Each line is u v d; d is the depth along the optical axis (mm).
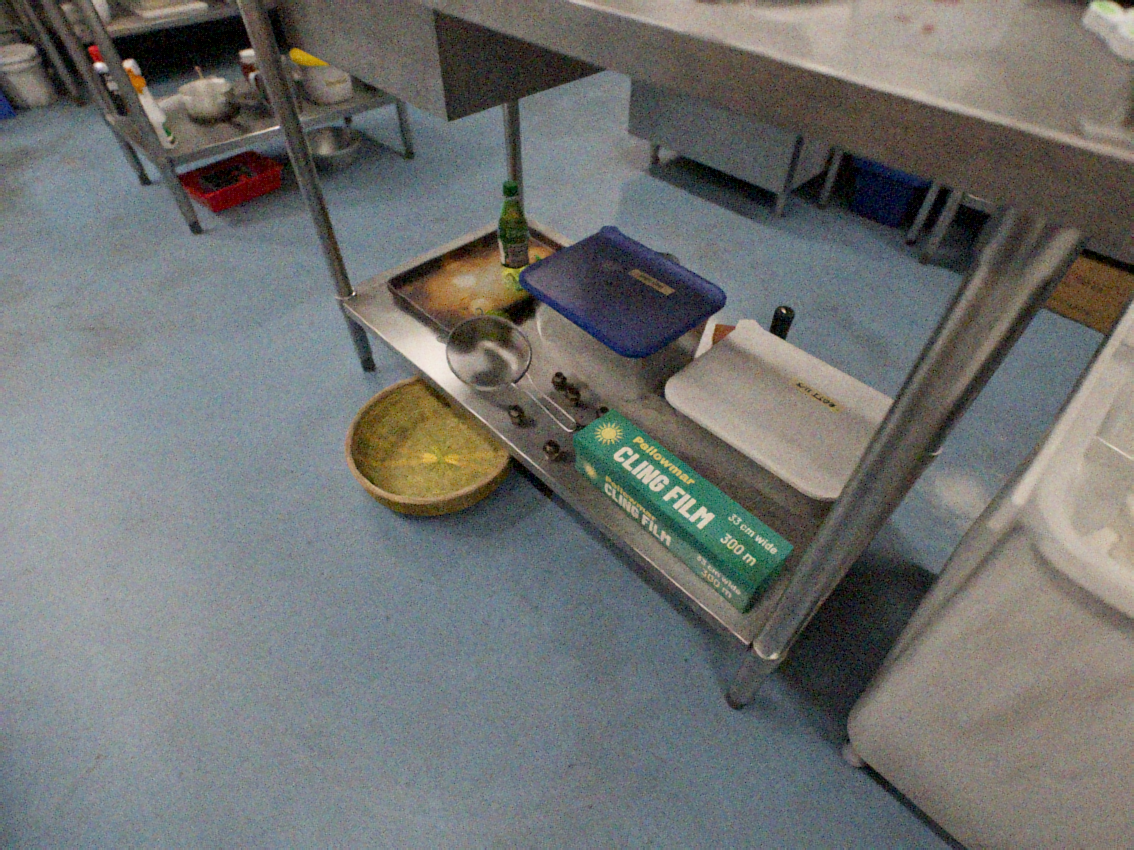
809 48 374
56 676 976
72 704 948
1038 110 309
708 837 845
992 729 581
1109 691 462
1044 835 611
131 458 1284
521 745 920
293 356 1514
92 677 976
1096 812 542
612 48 445
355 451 1245
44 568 1106
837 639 1042
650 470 898
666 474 893
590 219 2007
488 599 1080
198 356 1508
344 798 868
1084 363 1553
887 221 2003
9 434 1323
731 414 960
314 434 1339
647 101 2056
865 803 877
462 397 1117
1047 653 485
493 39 744
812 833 850
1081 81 341
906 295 1744
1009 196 316
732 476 1002
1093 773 519
